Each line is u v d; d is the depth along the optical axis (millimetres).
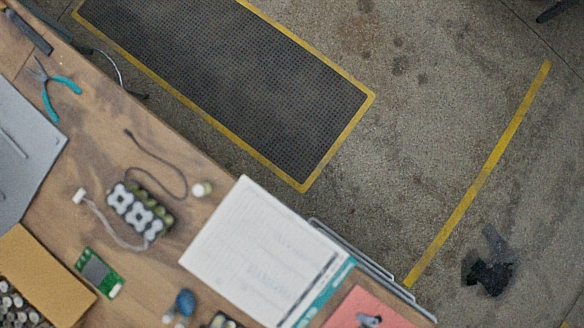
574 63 1587
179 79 1573
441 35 1589
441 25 1590
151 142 678
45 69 681
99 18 1579
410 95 1583
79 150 678
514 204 1574
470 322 1563
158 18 1579
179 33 1577
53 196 676
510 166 1577
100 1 1581
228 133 1573
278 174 1573
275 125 1569
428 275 1568
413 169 1577
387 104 1582
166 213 666
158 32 1577
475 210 1573
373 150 1578
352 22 1589
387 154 1578
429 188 1575
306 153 1567
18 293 630
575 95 1584
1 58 682
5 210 663
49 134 666
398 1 1592
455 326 1563
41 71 670
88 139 678
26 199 664
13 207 664
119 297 672
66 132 679
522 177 1576
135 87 1584
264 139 1568
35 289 608
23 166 665
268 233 675
